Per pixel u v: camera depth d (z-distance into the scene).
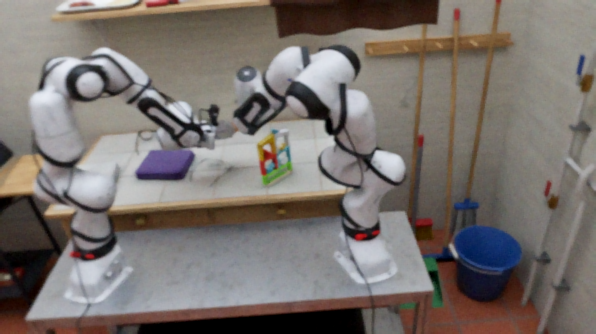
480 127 2.168
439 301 2.158
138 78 1.363
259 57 2.025
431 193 2.458
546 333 1.973
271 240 1.612
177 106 1.553
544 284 1.996
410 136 2.267
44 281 2.434
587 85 1.517
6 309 2.280
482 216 2.557
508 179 2.283
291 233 1.637
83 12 1.731
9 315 2.246
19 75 2.023
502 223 2.390
